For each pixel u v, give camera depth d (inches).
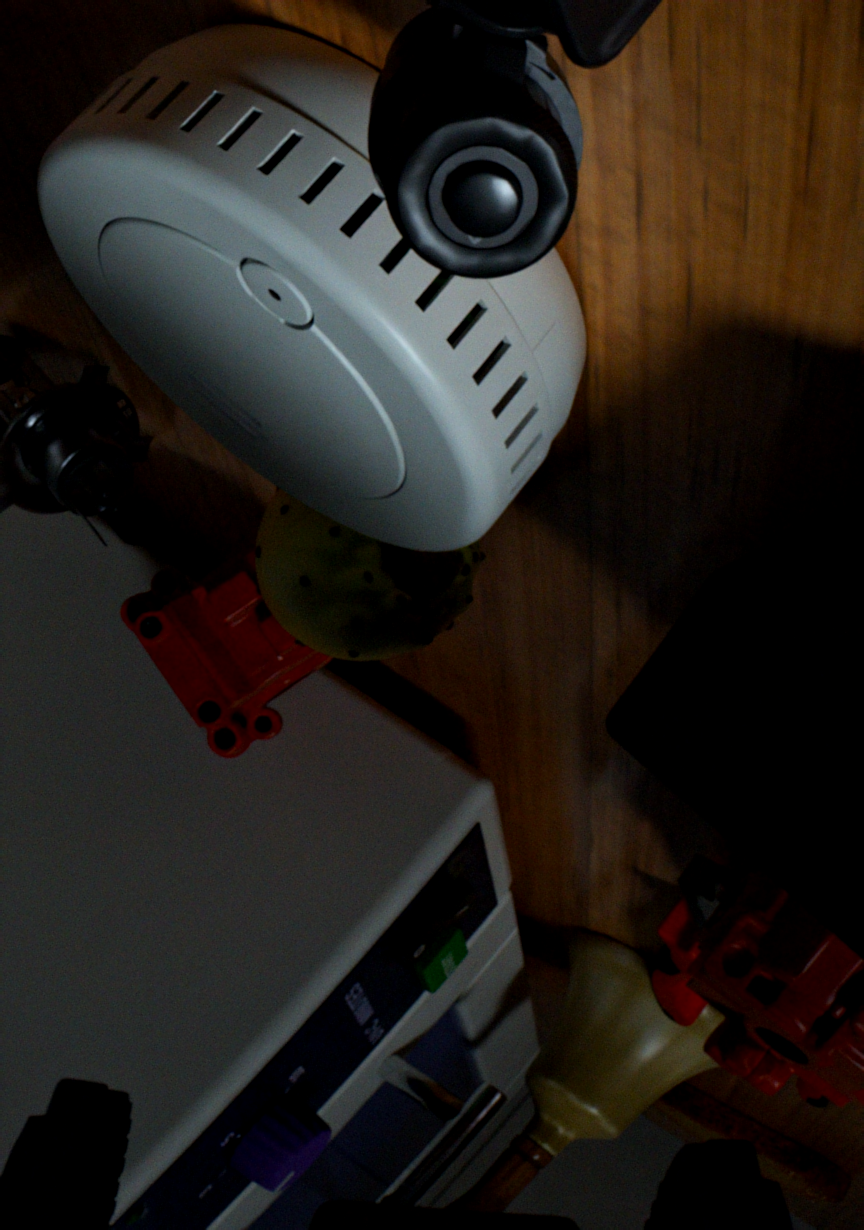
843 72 8.10
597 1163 31.63
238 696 18.01
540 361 11.24
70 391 19.77
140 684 21.22
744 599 11.14
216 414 13.68
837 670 8.86
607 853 20.09
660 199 10.10
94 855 20.08
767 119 8.82
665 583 13.74
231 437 13.90
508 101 8.28
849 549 9.76
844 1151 22.62
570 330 11.44
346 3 11.08
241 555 19.22
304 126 11.00
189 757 20.46
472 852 19.51
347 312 10.72
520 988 25.17
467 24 8.74
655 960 19.91
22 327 21.12
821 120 8.49
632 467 12.77
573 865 21.47
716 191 9.62
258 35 11.76
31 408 19.65
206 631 18.37
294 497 13.89
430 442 11.23
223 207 10.93
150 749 20.68
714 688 10.35
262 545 15.32
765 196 9.31
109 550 22.45
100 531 22.66
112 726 21.00
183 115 11.34
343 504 13.21
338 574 14.36
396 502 12.41
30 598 22.39
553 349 11.29
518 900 24.83
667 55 9.09
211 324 12.38
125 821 20.22
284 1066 18.61
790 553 10.92
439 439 11.10
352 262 10.66
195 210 11.22
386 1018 20.49
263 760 20.16
